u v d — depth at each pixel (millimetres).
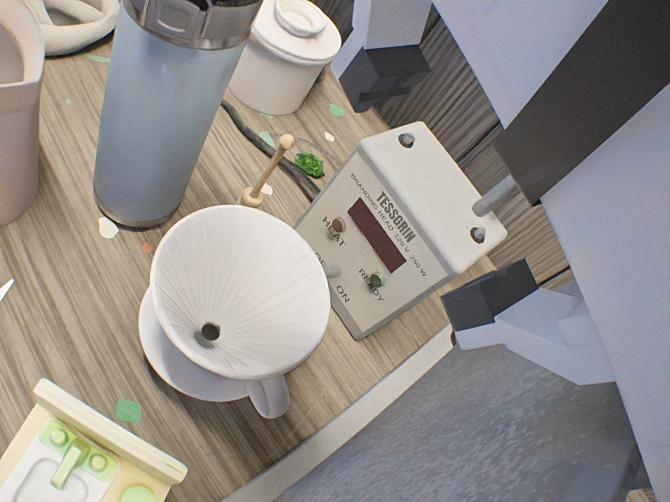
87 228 379
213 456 336
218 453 338
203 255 324
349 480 196
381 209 355
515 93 70
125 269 378
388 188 343
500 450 127
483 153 559
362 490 172
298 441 369
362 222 373
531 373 171
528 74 67
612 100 53
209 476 327
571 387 132
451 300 112
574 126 60
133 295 370
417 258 345
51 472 216
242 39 262
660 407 61
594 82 54
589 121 57
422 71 117
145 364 348
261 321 341
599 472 83
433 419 204
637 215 58
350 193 373
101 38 486
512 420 142
